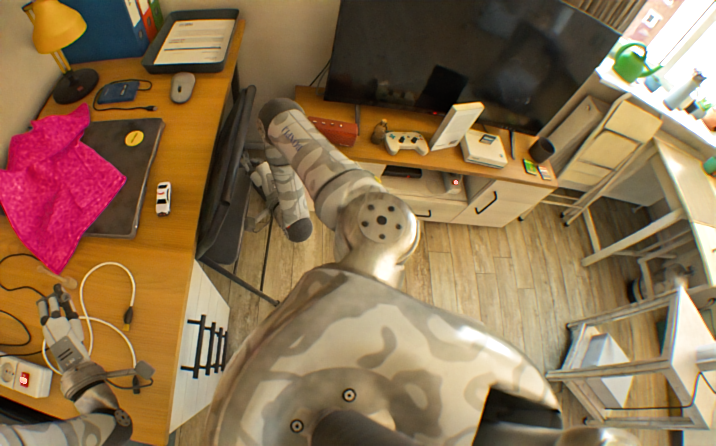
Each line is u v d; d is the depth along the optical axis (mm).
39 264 561
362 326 202
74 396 313
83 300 529
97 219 577
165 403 454
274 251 1350
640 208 1401
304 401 199
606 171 1001
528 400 173
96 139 669
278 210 580
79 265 559
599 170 1010
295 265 1320
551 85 712
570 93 710
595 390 830
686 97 551
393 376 190
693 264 939
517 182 927
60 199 595
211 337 703
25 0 610
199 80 776
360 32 729
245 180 968
